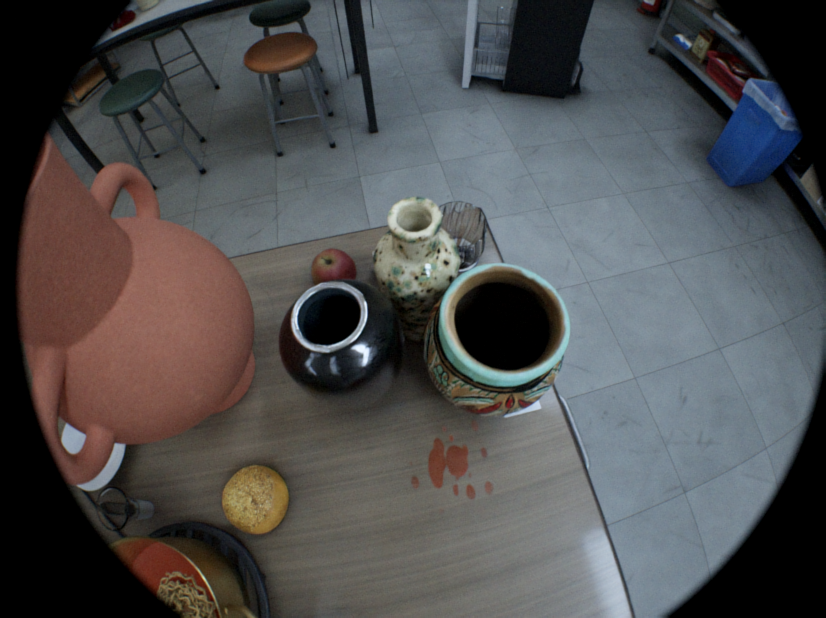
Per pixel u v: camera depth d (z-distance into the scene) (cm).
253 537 36.5
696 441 108.6
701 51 193.3
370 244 55.7
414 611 33.1
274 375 45.7
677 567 90.3
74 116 211.9
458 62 217.7
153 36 165.4
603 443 109.9
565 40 168.7
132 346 23.8
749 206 159.1
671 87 208.5
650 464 106.1
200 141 184.2
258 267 53.8
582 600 33.0
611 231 151.0
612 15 260.6
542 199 160.1
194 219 157.6
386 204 159.6
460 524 37.3
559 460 40.3
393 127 185.8
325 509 38.1
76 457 20.9
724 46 207.9
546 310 31.6
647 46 235.5
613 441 110.1
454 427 42.4
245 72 219.2
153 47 172.5
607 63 220.1
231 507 35.1
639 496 101.6
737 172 156.9
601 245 147.5
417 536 36.8
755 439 107.2
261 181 168.2
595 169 169.6
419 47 227.9
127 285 24.3
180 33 260.4
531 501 38.3
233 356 31.3
